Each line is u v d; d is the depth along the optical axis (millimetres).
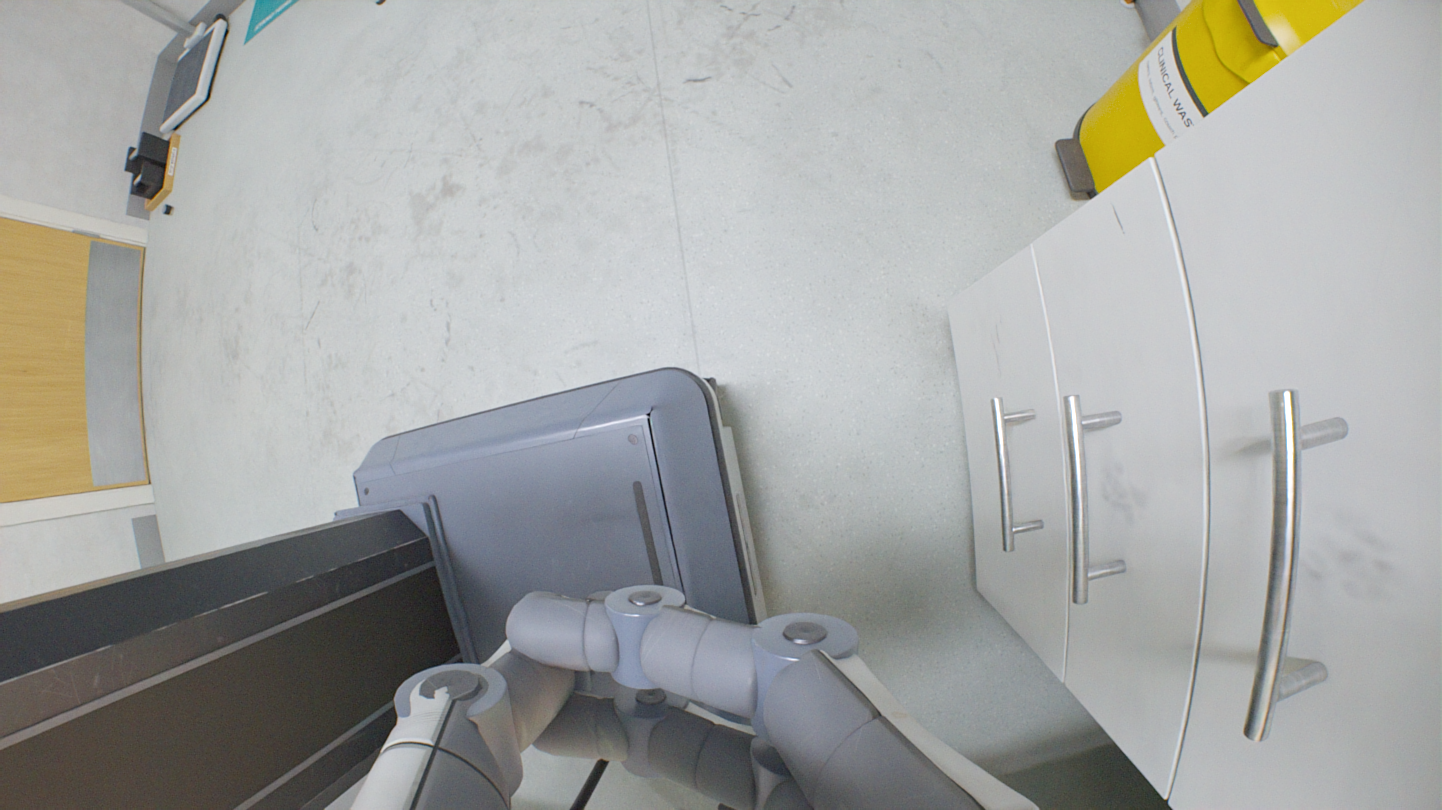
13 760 99
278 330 936
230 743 238
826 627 77
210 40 957
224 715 242
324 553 404
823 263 727
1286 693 111
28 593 643
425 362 853
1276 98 104
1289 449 111
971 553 706
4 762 95
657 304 772
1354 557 101
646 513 513
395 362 867
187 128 1050
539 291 806
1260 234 135
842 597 742
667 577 514
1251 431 160
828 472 739
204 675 238
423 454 571
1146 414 247
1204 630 192
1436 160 55
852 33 696
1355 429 101
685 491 529
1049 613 405
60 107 698
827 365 733
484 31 814
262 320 949
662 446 514
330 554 409
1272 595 117
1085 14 613
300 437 929
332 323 898
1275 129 110
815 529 746
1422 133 57
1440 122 51
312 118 909
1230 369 170
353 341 887
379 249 868
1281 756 121
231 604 280
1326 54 77
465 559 558
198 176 1023
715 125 744
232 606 281
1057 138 648
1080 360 321
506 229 814
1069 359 337
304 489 934
